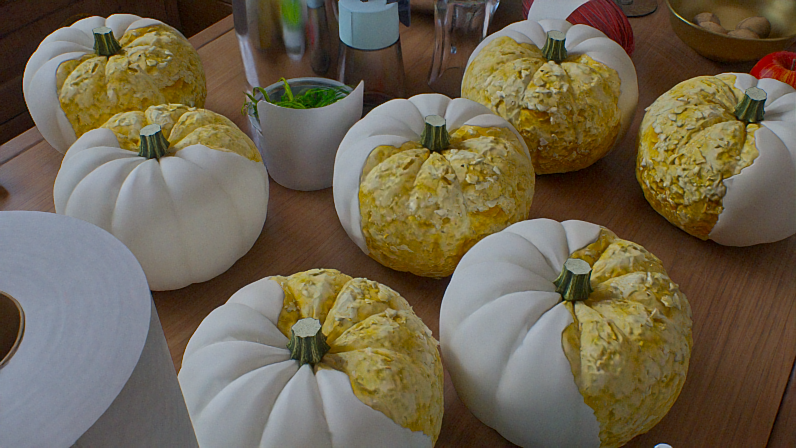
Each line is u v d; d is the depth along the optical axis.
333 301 0.428
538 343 0.403
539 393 0.400
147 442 0.244
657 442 0.471
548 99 0.594
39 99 0.608
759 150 0.531
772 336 0.534
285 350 0.403
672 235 0.610
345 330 0.412
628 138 0.709
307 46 0.714
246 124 0.723
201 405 0.383
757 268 0.583
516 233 0.470
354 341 0.405
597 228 0.468
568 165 0.632
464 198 0.506
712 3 0.864
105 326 0.240
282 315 0.417
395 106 0.561
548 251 0.452
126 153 0.525
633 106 0.622
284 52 0.714
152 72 0.617
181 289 0.565
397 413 0.382
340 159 0.547
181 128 0.548
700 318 0.546
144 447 0.243
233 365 0.386
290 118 0.586
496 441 0.471
